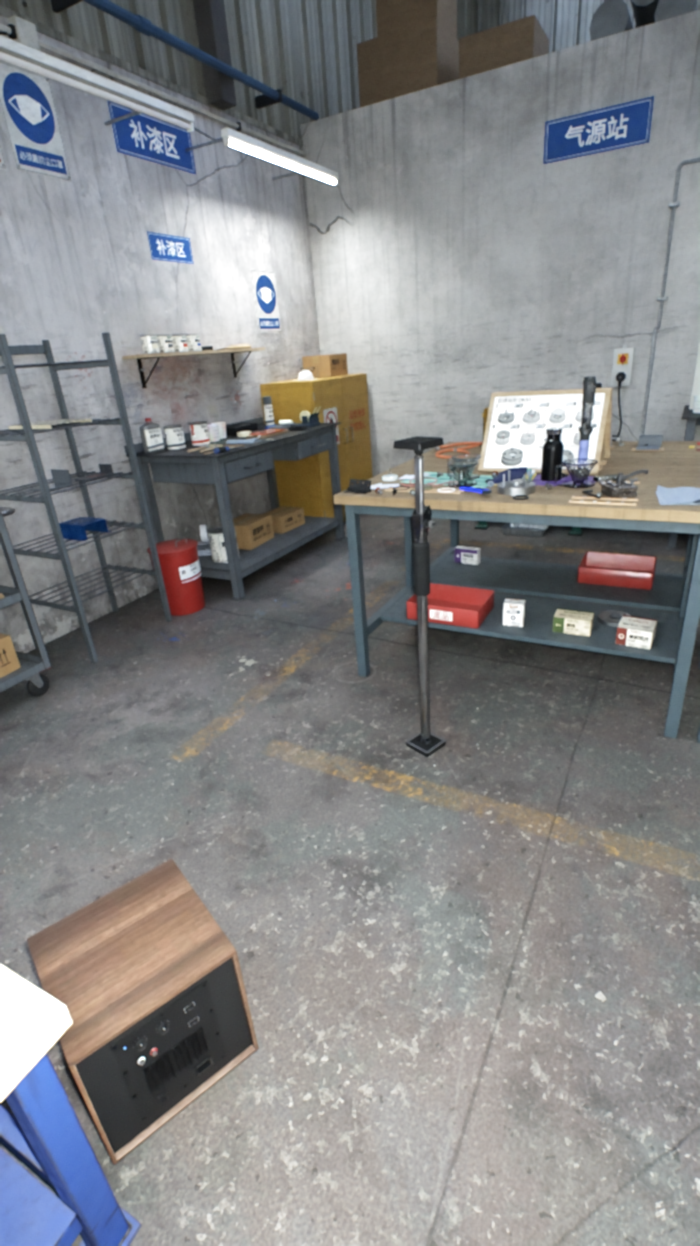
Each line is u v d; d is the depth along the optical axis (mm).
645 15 3678
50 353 2937
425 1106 1118
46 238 2875
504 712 2277
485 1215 973
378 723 2271
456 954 1391
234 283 4049
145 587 3729
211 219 3787
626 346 3999
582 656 2626
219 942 1085
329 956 1410
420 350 4677
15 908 1604
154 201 3390
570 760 1993
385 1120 1102
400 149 4188
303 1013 1292
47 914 1579
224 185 3844
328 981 1354
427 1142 1067
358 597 2445
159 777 2070
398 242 4437
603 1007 1258
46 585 3130
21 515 2958
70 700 2603
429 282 4448
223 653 2912
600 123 3633
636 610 2500
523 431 2380
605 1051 1181
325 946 1434
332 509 4707
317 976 1367
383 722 2275
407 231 4379
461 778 1951
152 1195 1027
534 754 2035
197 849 1751
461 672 2576
